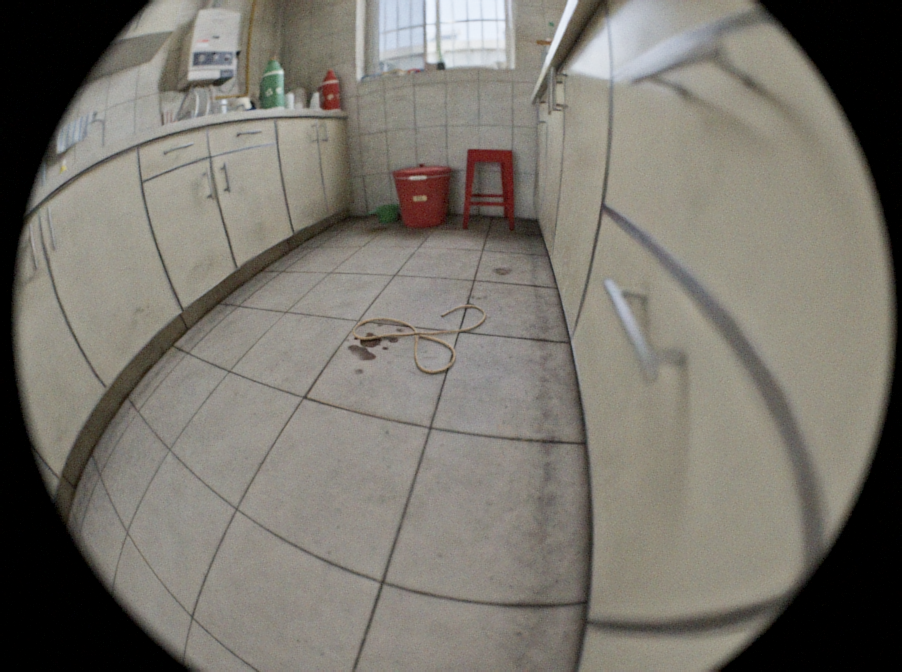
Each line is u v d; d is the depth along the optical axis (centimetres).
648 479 17.1
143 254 47.0
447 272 103.0
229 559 21.9
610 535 19.5
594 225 41.6
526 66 110.2
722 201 11.1
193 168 58.6
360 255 121.2
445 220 159.1
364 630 18.3
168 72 37.0
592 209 42.5
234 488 33.8
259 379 57.9
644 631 6.3
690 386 14.9
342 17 94.3
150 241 49.0
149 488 25.0
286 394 54.7
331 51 113.0
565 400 53.3
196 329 75.6
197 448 38.5
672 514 12.1
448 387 57.7
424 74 122.9
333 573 25.6
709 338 13.4
